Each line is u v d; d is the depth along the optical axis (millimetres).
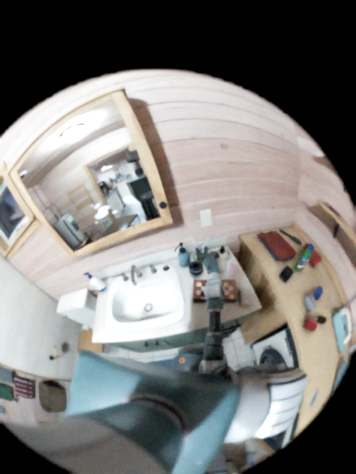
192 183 537
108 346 1243
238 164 413
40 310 999
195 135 320
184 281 788
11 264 717
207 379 116
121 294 924
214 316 451
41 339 892
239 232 787
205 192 573
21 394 550
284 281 487
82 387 107
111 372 115
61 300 1143
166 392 91
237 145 319
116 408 55
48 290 1114
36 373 645
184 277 805
